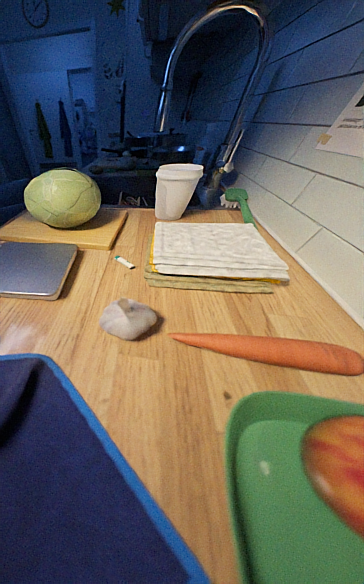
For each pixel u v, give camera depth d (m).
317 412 0.148
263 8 0.369
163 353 0.207
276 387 0.176
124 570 0.107
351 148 0.259
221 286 0.273
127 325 0.196
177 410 0.166
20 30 2.366
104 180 0.881
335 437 0.114
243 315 0.240
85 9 2.157
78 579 0.106
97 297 0.277
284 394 0.149
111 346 0.216
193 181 0.385
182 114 1.765
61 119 4.204
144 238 0.406
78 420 0.163
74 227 0.431
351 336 0.211
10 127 3.089
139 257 0.352
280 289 0.272
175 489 0.131
